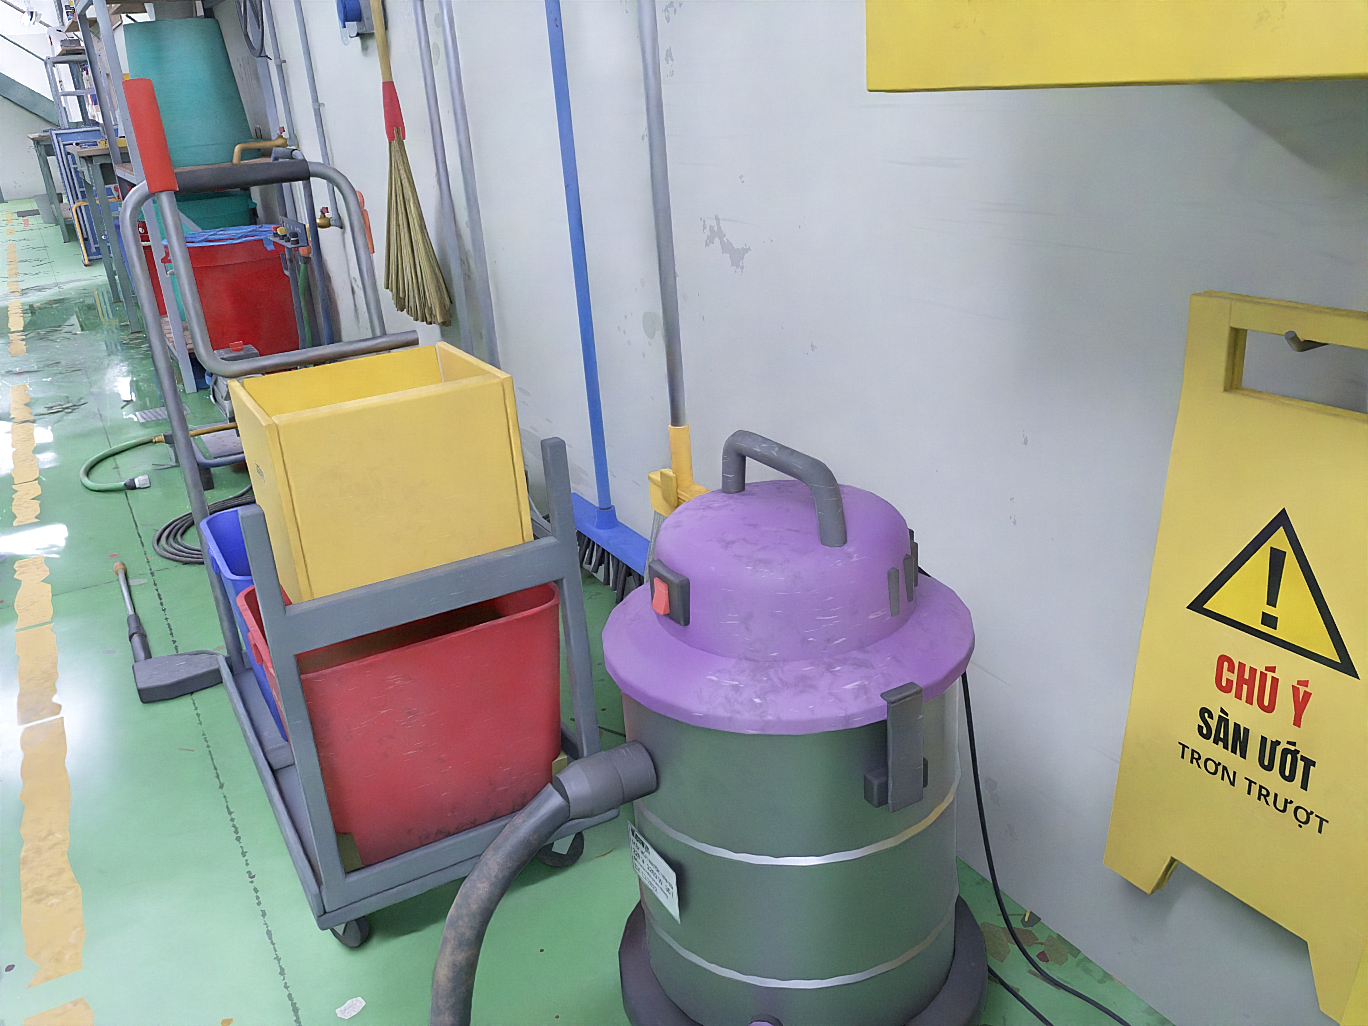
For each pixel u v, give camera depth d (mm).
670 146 1764
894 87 821
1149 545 1130
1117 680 1211
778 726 962
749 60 1526
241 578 1579
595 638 2221
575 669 1431
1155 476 1103
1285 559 927
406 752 1401
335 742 1348
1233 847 1045
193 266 3891
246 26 3964
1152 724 1096
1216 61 601
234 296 3931
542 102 2140
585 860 1599
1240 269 973
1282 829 993
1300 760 960
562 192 2158
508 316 2579
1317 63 555
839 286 1472
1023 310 1202
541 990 1378
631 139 1869
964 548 1379
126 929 1537
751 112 1551
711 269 1744
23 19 11540
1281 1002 1123
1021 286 1196
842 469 1565
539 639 1436
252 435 1295
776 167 1531
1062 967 1349
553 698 1487
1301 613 926
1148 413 1093
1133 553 1150
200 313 1353
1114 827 1175
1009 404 1254
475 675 1409
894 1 800
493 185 2465
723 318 1748
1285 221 928
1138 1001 1294
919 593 1106
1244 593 969
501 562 1337
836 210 1440
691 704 986
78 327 5865
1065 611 1255
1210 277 1000
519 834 1029
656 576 1048
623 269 2009
